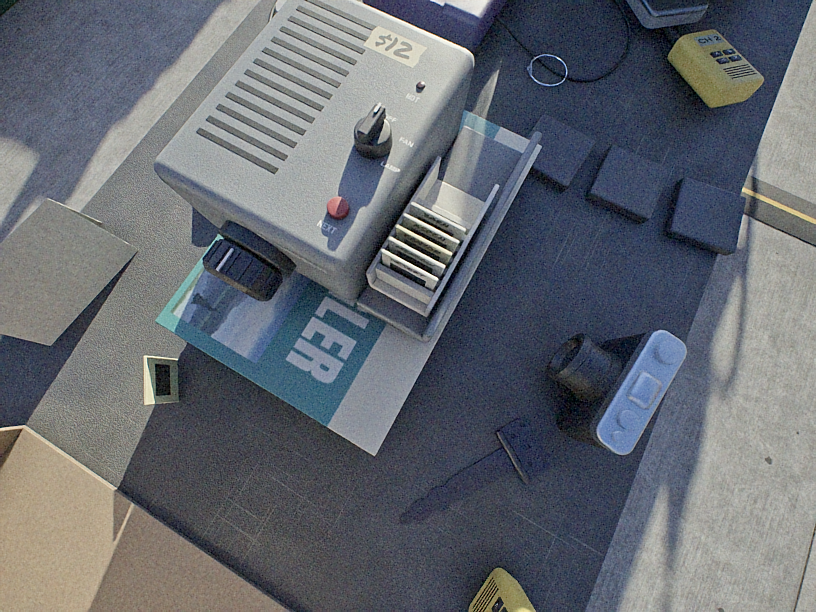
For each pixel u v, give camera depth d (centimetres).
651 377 30.2
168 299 40.8
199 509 35.7
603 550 34.8
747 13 50.9
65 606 33.3
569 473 36.5
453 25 45.1
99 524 34.9
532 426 37.6
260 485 36.2
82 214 39.3
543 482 36.3
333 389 32.4
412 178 28.1
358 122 24.4
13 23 144.3
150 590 33.6
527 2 51.3
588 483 36.3
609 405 30.4
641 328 40.1
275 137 25.7
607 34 50.0
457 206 32.4
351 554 34.7
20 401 38.1
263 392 38.4
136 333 39.9
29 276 35.4
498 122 46.5
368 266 29.5
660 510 102.4
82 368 38.9
